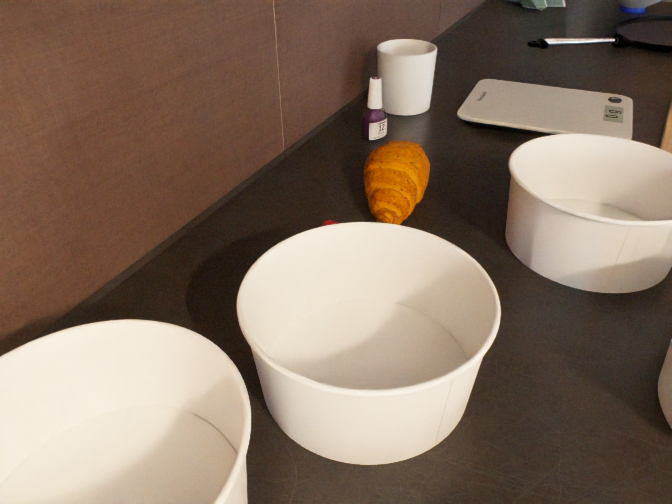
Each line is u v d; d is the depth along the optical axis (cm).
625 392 37.8
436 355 39.6
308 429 32.6
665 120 74.9
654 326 43.0
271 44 60.2
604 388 38.1
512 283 47.5
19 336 40.8
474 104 77.1
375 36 84.5
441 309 41.7
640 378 38.8
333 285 43.8
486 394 37.7
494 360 40.3
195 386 34.1
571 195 57.5
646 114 78.3
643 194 53.6
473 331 38.0
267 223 55.7
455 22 120.9
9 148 36.4
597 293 46.4
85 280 45.1
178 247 52.4
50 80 37.7
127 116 44.7
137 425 35.0
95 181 43.4
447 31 116.0
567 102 77.4
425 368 38.6
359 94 84.6
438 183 62.3
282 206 58.4
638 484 32.2
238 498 27.1
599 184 56.1
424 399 29.9
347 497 31.8
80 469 32.5
